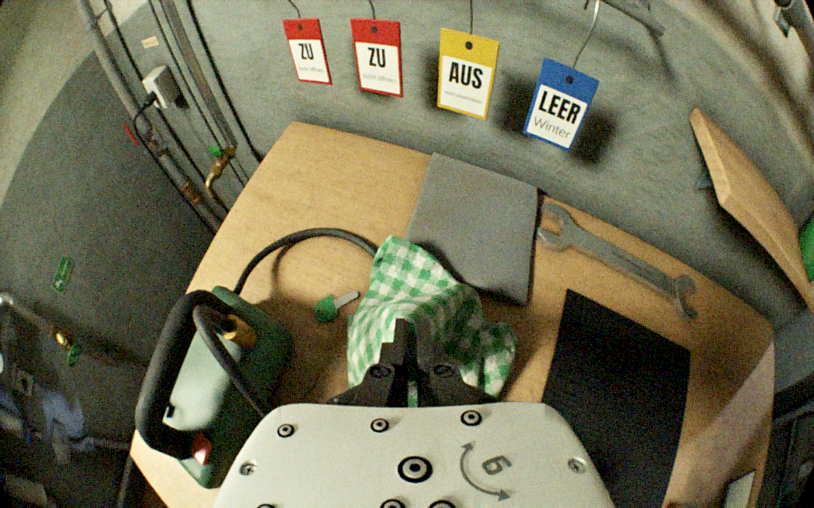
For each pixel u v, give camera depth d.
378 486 0.050
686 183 0.228
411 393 0.234
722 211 0.209
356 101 0.381
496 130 0.328
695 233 0.263
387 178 0.372
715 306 0.256
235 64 0.392
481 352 0.238
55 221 0.375
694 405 0.203
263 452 0.058
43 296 0.332
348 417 0.075
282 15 0.295
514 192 0.334
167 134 0.731
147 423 0.126
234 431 0.190
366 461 0.057
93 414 0.518
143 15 0.316
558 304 0.288
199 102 0.516
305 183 0.376
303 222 0.348
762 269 0.190
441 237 0.317
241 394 0.199
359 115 0.401
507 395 0.251
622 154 0.262
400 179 0.371
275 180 0.382
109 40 0.391
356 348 0.228
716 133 0.143
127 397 0.728
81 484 0.326
